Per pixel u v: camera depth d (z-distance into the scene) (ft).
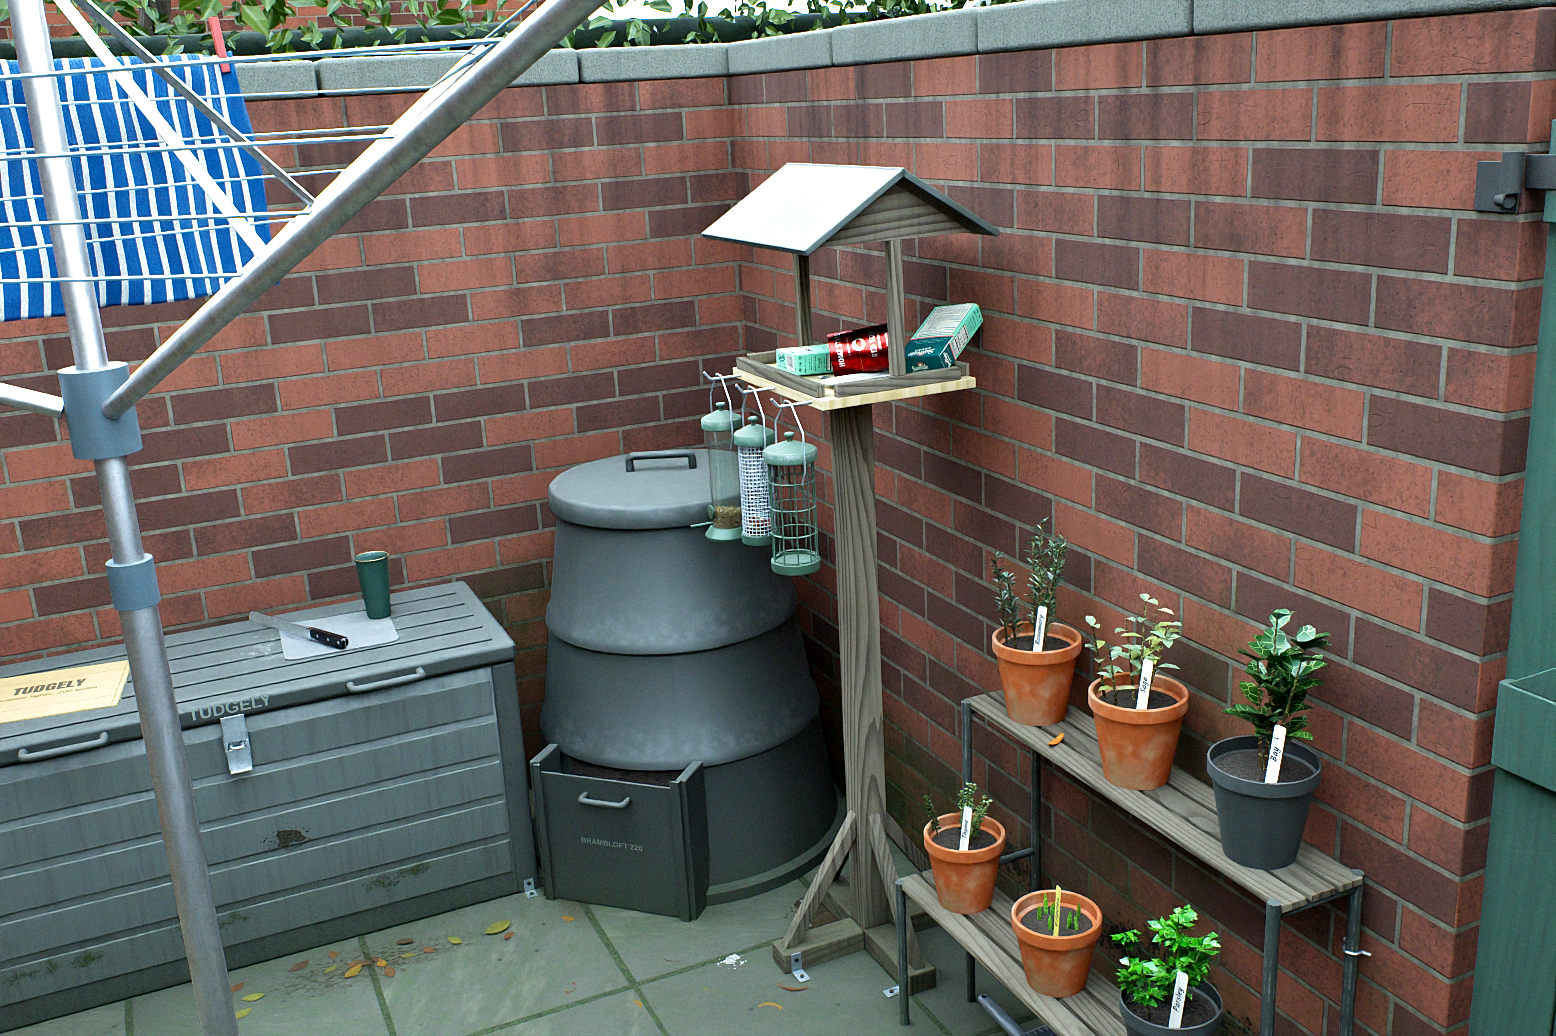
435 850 9.987
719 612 9.883
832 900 9.828
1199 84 6.488
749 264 11.485
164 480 10.170
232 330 10.127
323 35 17.105
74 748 8.644
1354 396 5.961
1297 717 6.415
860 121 9.429
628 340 11.398
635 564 9.766
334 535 10.775
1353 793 6.344
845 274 9.989
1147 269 7.036
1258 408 6.492
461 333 10.821
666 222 11.300
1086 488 7.806
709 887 10.064
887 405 9.745
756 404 11.832
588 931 9.822
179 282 6.398
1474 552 5.536
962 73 8.235
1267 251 6.277
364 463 10.743
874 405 9.919
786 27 19.455
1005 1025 8.342
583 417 11.391
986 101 8.061
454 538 11.176
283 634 10.137
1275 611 6.290
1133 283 7.152
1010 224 8.049
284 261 3.562
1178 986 6.297
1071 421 7.830
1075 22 7.192
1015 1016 8.671
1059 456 7.990
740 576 9.963
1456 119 5.285
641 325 11.414
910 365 8.198
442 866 10.038
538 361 11.126
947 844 8.053
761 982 9.149
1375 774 6.204
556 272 11.020
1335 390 6.051
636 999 9.045
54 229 4.627
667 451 10.354
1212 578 6.976
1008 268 8.140
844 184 7.845
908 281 9.203
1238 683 6.929
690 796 9.671
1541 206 5.138
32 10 4.447
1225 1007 7.437
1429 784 5.934
